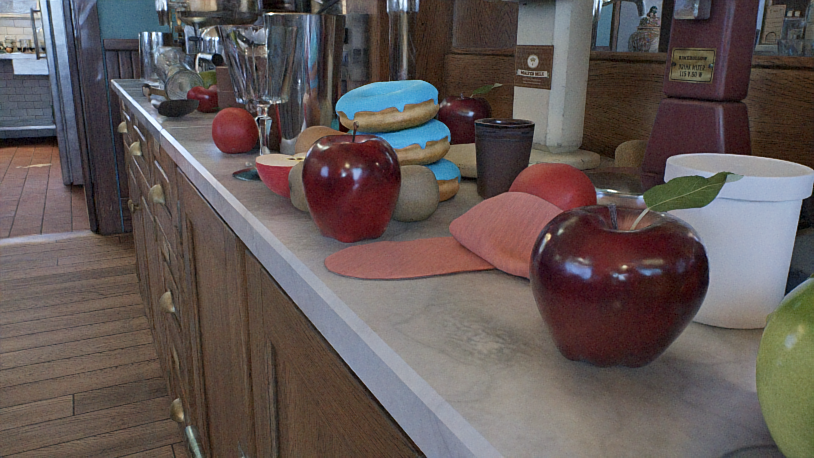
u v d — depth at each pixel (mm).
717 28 555
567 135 773
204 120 1211
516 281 415
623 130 840
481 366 306
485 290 400
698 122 583
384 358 321
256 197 626
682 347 328
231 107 843
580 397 280
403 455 345
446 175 599
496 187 613
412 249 467
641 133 814
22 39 6593
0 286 2872
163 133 1065
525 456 239
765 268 340
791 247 346
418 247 470
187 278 1092
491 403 274
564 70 749
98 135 3496
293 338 520
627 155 696
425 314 363
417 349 322
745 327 349
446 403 275
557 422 261
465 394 281
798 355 195
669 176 360
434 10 1187
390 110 576
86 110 3455
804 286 214
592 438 251
